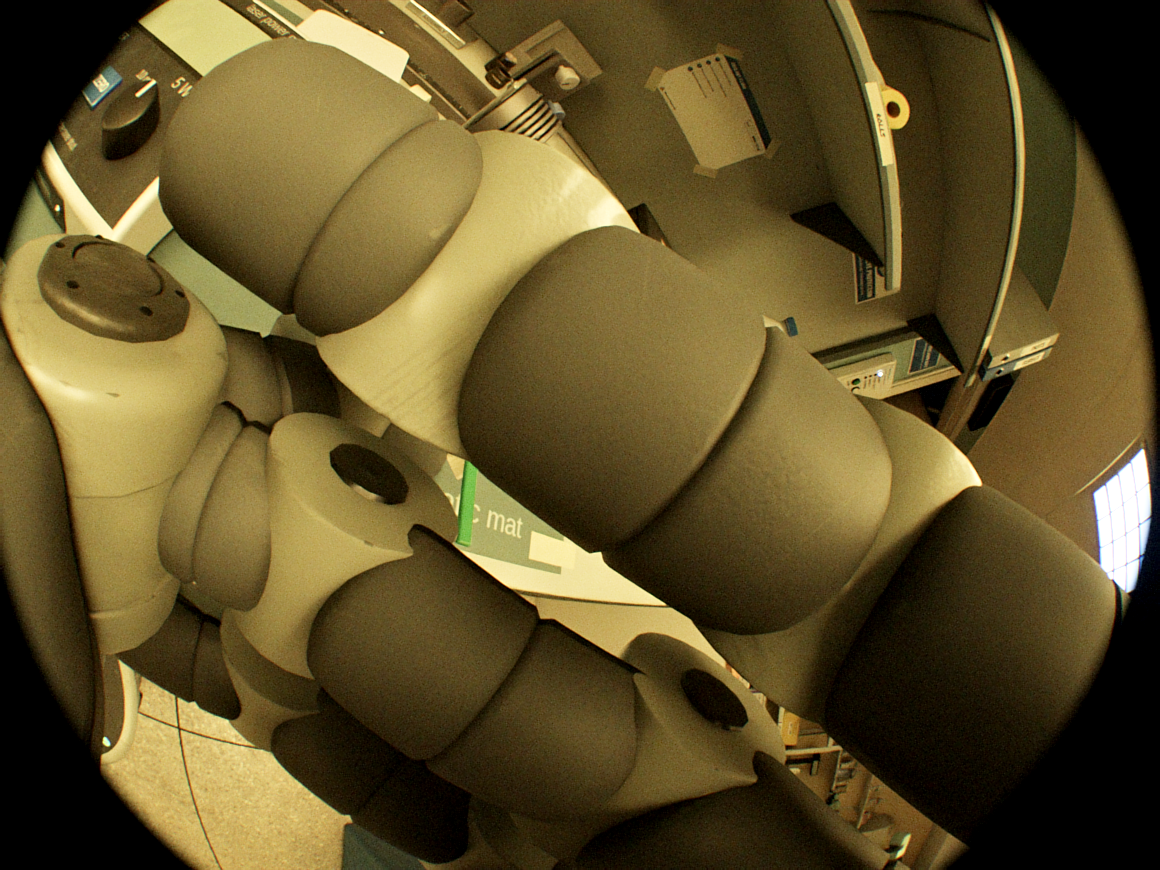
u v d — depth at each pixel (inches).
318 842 12.77
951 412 47.80
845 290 28.47
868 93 7.74
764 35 11.57
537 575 8.89
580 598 10.14
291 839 10.52
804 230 24.25
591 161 22.55
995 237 11.12
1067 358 15.14
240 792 10.56
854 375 38.58
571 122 19.75
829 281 28.09
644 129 19.72
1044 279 14.99
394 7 7.22
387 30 6.94
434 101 9.15
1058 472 22.03
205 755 10.33
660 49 14.31
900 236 13.68
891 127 9.24
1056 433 20.11
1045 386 22.65
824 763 53.79
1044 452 24.07
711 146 19.95
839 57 7.73
